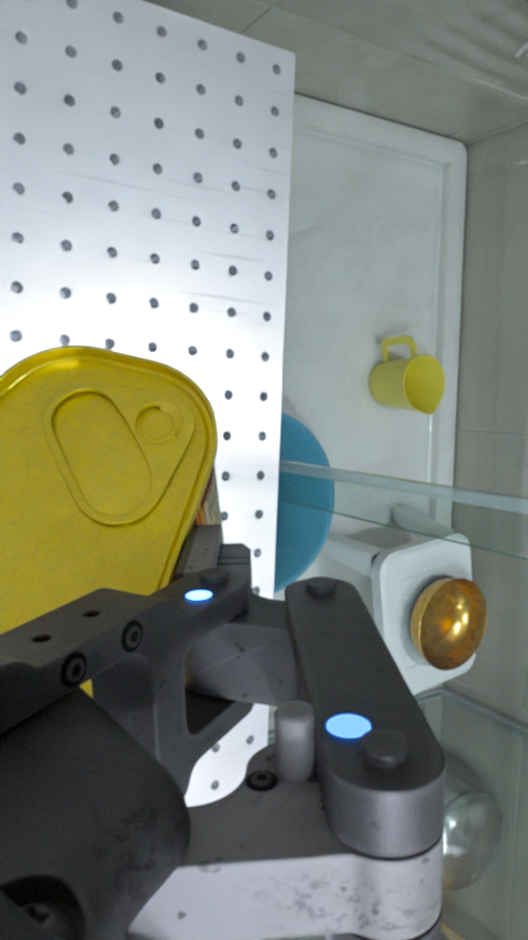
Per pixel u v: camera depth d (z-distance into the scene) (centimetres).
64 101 39.3
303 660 9.4
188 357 43.4
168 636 10.5
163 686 10.4
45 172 38.1
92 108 39.0
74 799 6.9
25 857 6.1
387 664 9.2
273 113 45.6
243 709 12.5
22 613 15.0
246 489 46.3
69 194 39.1
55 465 16.6
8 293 37.7
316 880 7.0
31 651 8.7
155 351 42.3
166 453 16.6
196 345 43.6
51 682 8.5
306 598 11.6
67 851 6.2
